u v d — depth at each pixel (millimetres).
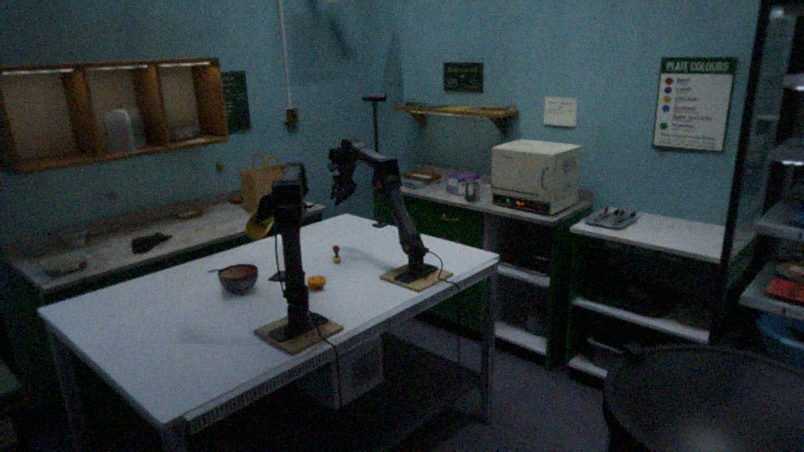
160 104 2646
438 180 3626
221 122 2914
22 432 2339
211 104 2937
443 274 2191
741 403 1093
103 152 2618
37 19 2464
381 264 2347
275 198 1688
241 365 1640
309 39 3517
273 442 2234
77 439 2182
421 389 2541
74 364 2329
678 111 2673
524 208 2932
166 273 2323
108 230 2826
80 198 2721
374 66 3943
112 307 2034
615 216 2838
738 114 2522
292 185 1703
